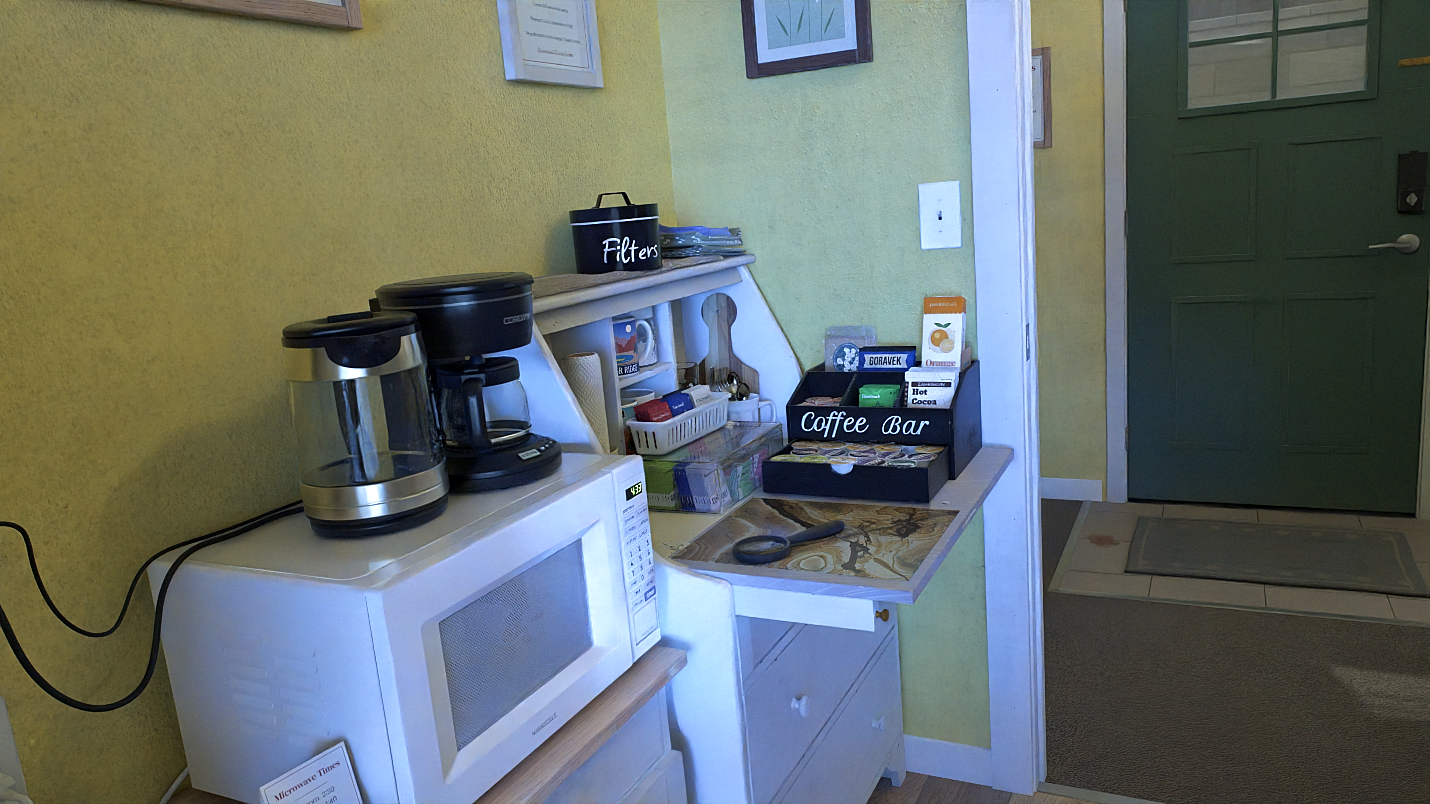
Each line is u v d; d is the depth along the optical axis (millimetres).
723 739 1445
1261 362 3539
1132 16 3484
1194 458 3705
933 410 1730
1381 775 2062
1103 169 3625
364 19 1388
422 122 1491
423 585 970
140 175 1104
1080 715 2384
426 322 1185
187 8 1151
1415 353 3333
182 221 1150
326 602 956
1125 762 2183
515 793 1080
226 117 1198
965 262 1934
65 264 1034
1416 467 3402
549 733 1157
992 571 2027
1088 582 3137
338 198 1352
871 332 2048
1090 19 3539
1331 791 2025
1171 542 3386
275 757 1044
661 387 1915
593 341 1713
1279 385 3530
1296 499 3585
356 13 1347
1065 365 3832
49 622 1025
